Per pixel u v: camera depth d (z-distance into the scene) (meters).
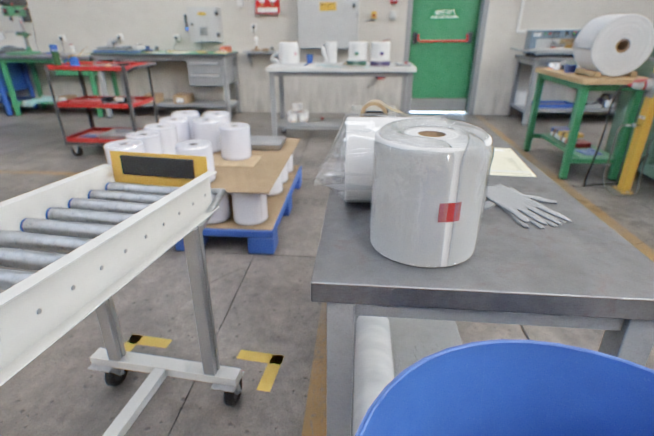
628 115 3.280
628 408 0.577
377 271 0.731
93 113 6.219
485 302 0.685
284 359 1.644
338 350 0.785
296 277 2.176
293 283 2.125
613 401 0.586
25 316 0.683
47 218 1.094
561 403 0.619
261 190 2.280
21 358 0.672
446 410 0.621
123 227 0.871
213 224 2.403
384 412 0.521
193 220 1.196
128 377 1.568
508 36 5.613
